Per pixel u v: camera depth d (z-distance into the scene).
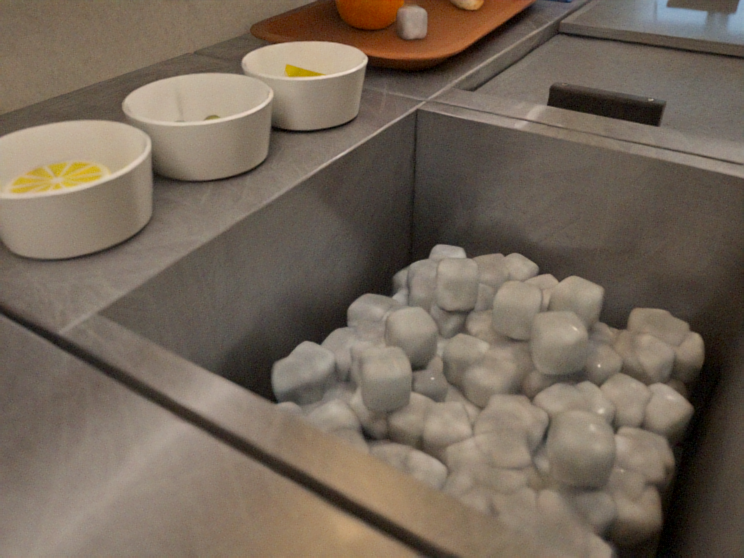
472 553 0.182
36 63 0.498
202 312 0.339
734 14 0.743
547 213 0.466
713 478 0.300
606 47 0.679
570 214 0.456
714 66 0.622
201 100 0.427
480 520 0.190
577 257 0.471
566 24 0.714
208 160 0.367
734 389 0.339
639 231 0.434
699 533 0.283
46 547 0.184
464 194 0.497
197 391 0.235
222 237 0.334
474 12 0.726
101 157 0.360
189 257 0.317
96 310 0.277
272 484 0.201
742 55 0.638
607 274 0.464
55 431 0.220
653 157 0.404
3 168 0.334
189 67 0.568
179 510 0.194
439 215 0.522
